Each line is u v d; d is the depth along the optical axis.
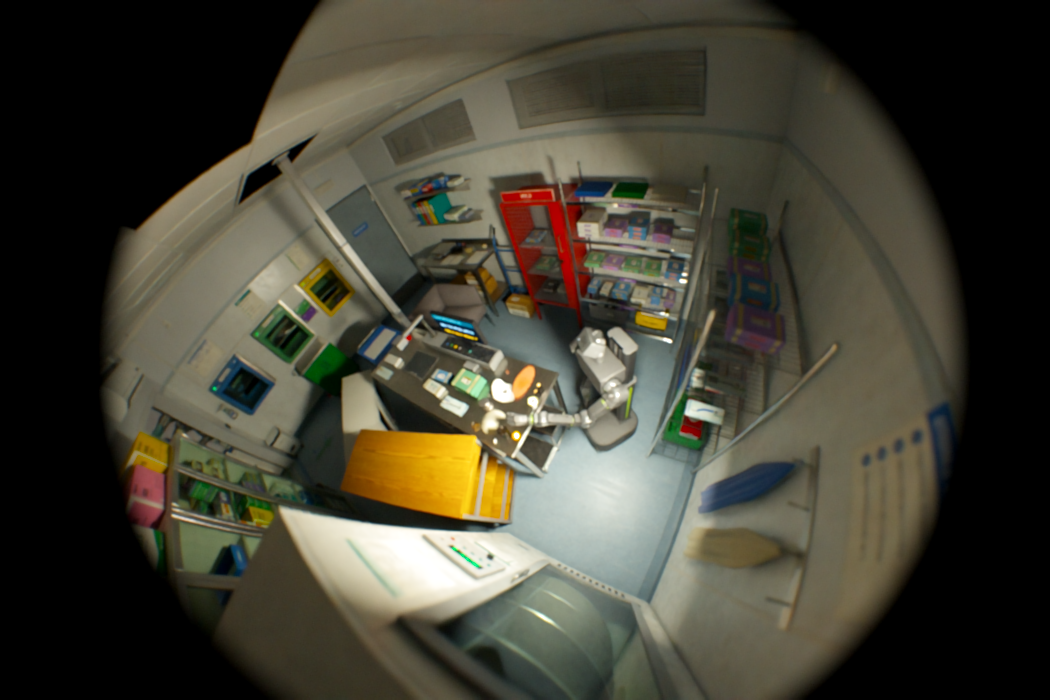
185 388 1.792
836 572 0.288
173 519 0.556
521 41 0.963
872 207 0.385
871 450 0.328
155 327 1.402
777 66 0.717
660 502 1.888
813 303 0.737
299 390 3.204
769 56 0.698
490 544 1.353
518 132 1.880
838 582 0.269
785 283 1.038
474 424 1.720
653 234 1.818
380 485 1.501
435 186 2.566
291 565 0.371
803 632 0.272
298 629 0.285
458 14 0.451
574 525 1.955
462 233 3.324
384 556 0.604
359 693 0.216
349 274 3.484
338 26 0.273
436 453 1.558
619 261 2.301
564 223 2.077
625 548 1.752
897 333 0.314
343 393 2.348
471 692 0.272
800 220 0.884
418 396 1.982
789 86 0.764
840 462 0.423
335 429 3.190
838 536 0.333
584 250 2.599
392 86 1.019
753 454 0.979
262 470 1.590
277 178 1.705
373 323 4.102
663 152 1.536
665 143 1.474
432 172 2.623
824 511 0.414
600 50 1.112
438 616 0.440
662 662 0.542
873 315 0.402
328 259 3.126
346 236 3.246
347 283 3.347
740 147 1.224
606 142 1.670
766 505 0.704
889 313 0.344
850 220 0.491
